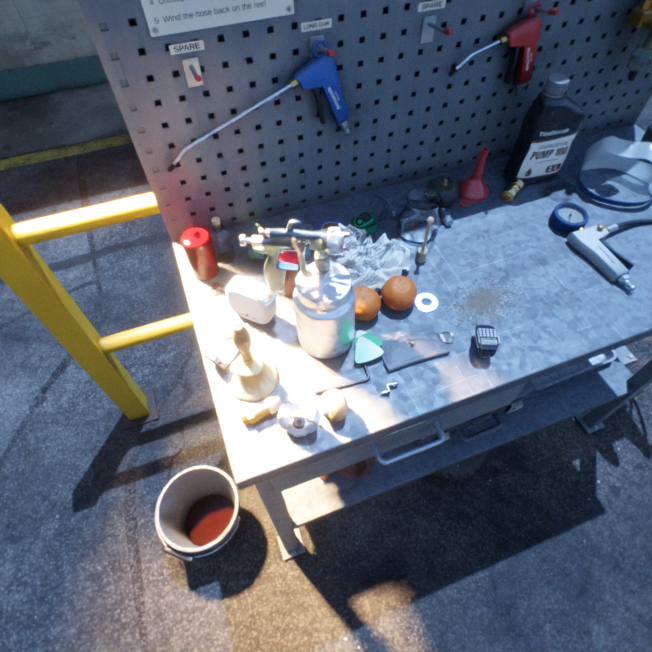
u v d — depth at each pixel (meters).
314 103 0.807
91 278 1.996
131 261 2.050
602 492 1.477
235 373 0.720
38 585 1.325
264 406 0.701
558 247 0.923
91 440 1.574
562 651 1.239
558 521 1.427
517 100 0.971
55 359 1.762
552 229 0.953
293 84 0.745
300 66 0.747
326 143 0.882
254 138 0.818
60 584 1.327
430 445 0.786
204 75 0.704
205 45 0.672
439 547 1.385
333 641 1.251
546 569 1.351
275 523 1.016
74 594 1.313
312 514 1.157
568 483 1.493
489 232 0.948
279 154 0.863
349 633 1.261
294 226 0.958
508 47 0.861
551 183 1.037
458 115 0.945
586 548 1.383
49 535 1.402
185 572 1.346
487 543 1.391
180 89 0.707
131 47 0.640
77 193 2.319
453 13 0.770
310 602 1.303
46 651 1.236
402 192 1.020
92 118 2.702
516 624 1.273
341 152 0.911
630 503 1.457
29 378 1.715
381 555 1.372
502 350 0.784
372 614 1.287
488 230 0.951
